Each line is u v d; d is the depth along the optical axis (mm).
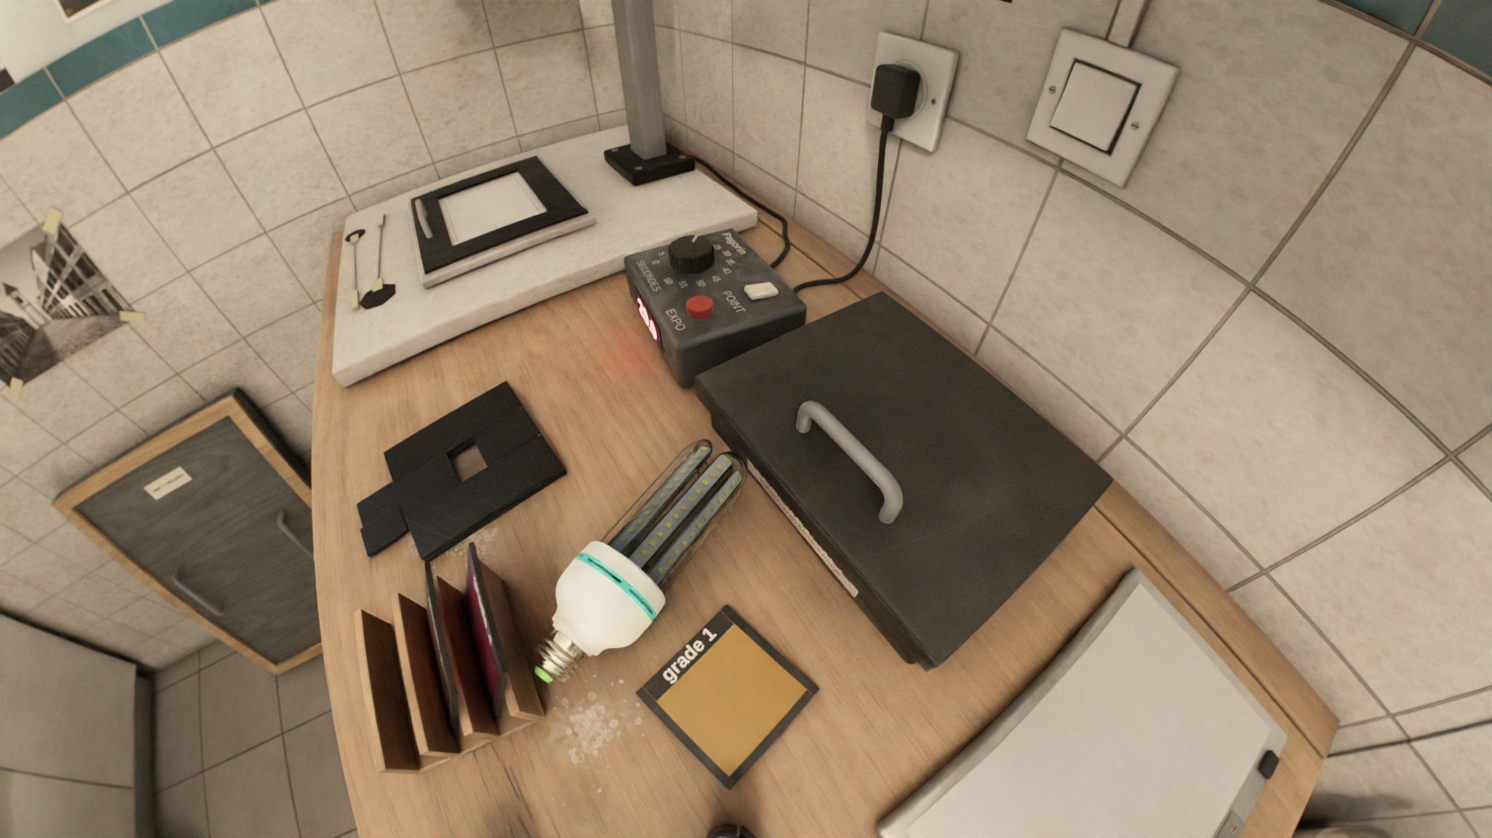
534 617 287
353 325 431
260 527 783
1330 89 132
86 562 614
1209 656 247
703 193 580
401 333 420
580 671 268
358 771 218
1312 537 217
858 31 364
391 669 246
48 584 564
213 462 676
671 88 692
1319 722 216
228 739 823
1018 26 254
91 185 359
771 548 320
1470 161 92
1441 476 141
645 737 246
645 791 228
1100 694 241
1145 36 196
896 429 312
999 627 283
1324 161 150
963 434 309
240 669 937
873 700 259
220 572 762
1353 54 116
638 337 448
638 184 594
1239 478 255
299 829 735
